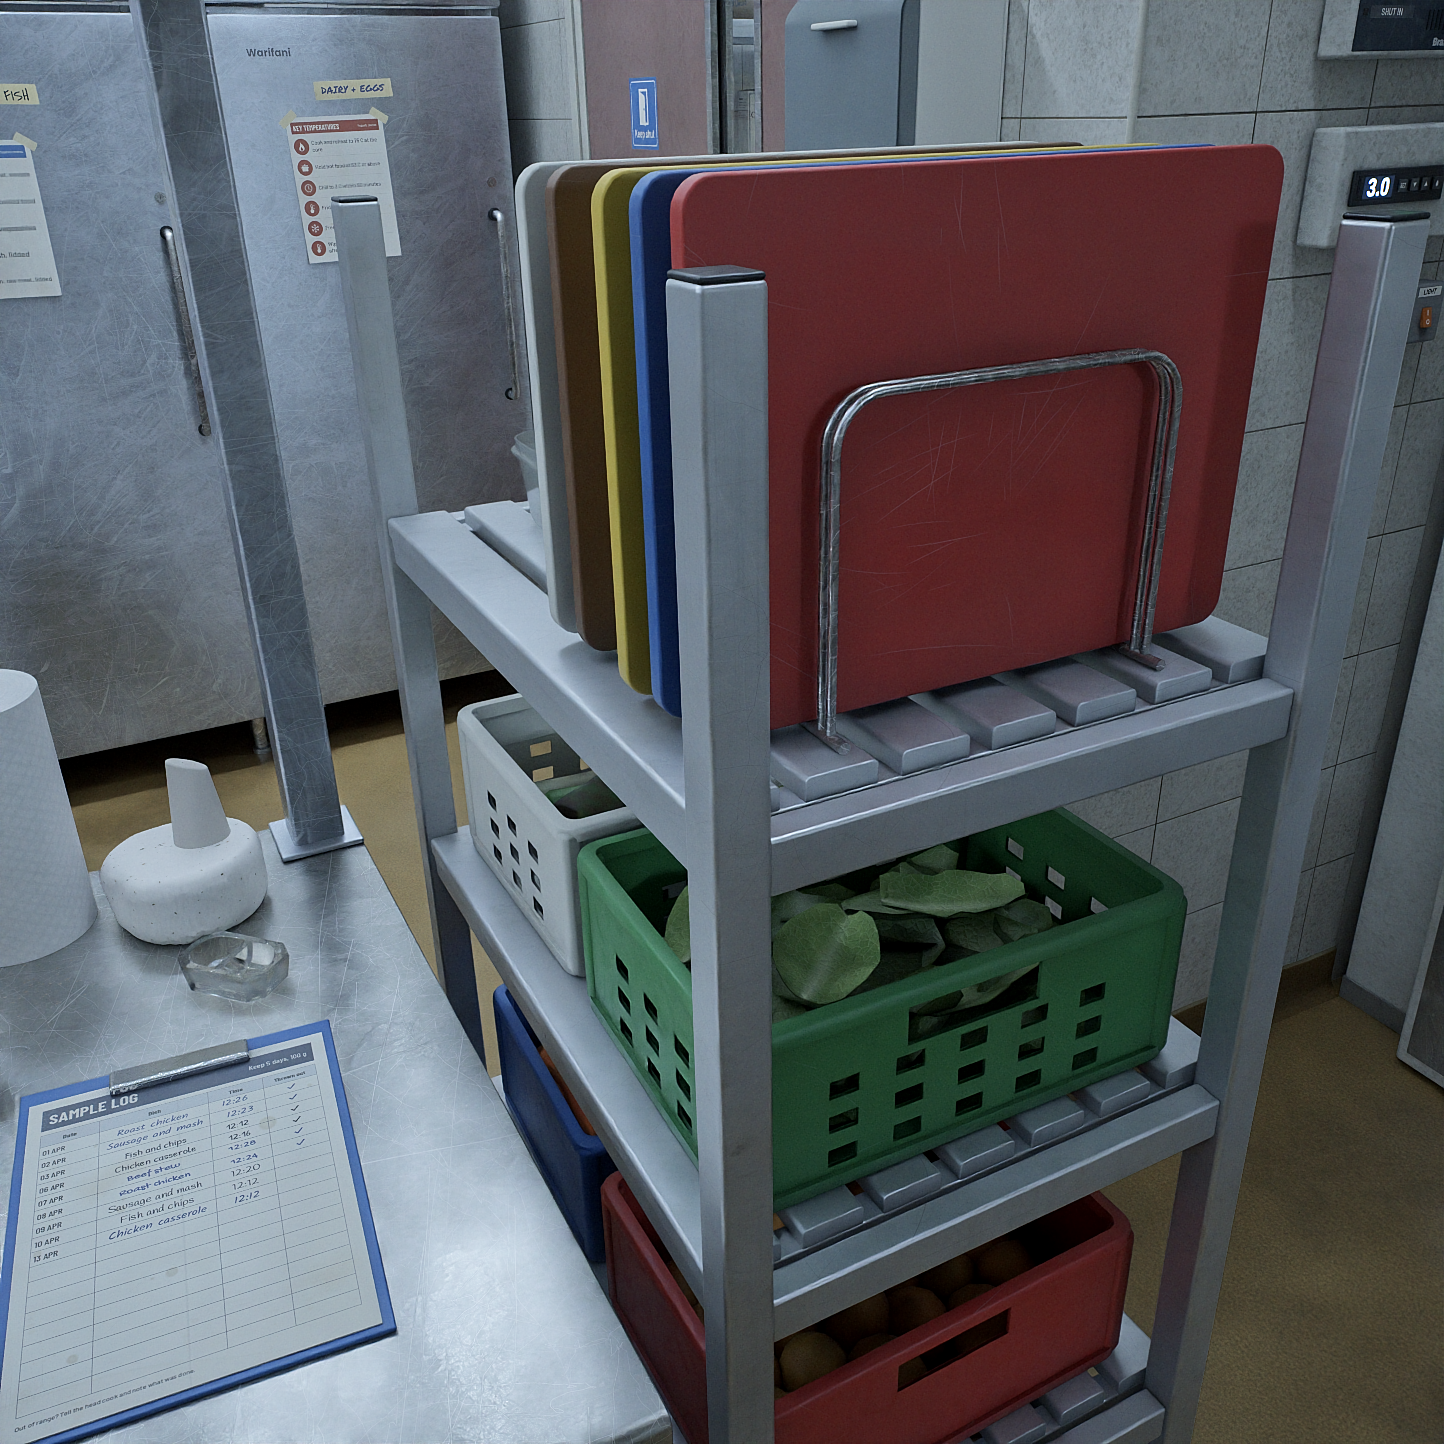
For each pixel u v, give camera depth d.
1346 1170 2.021
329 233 2.939
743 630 0.618
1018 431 0.757
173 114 1.022
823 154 0.810
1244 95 1.578
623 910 0.946
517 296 3.189
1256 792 0.889
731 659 0.621
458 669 3.484
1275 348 1.760
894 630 0.769
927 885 1.054
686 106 2.452
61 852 1.145
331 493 3.157
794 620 0.733
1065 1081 0.969
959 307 0.707
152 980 1.115
